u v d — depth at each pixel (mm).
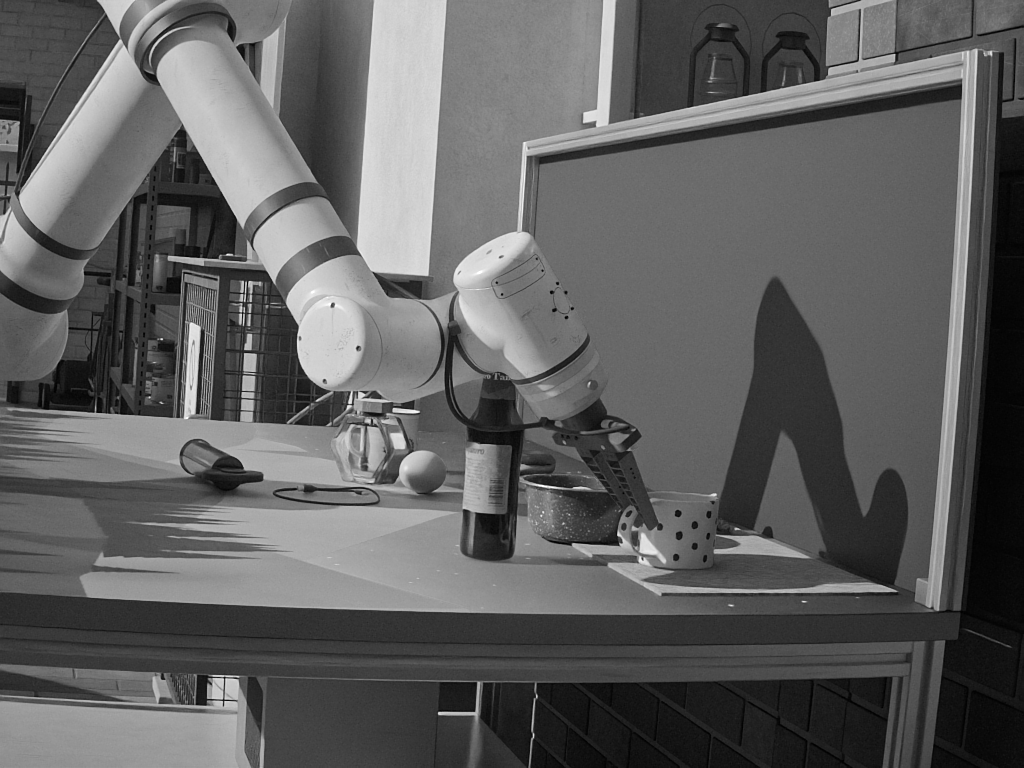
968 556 1858
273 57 4816
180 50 2057
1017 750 1886
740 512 2500
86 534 2027
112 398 9036
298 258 1932
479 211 3959
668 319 2864
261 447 3134
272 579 1842
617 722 3188
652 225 2976
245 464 2858
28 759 3021
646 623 1777
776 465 2391
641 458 2937
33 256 2381
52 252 2379
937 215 1997
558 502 2210
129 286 7910
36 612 1646
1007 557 1963
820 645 1829
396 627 1721
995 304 2049
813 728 2407
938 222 1994
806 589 1946
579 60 4020
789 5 4144
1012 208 2028
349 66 5096
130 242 7987
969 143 1875
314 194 1975
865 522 2109
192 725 3378
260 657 1710
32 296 2394
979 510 2038
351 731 2828
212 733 3332
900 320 2068
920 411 1998
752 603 1868
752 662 1821
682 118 2801
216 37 2072
